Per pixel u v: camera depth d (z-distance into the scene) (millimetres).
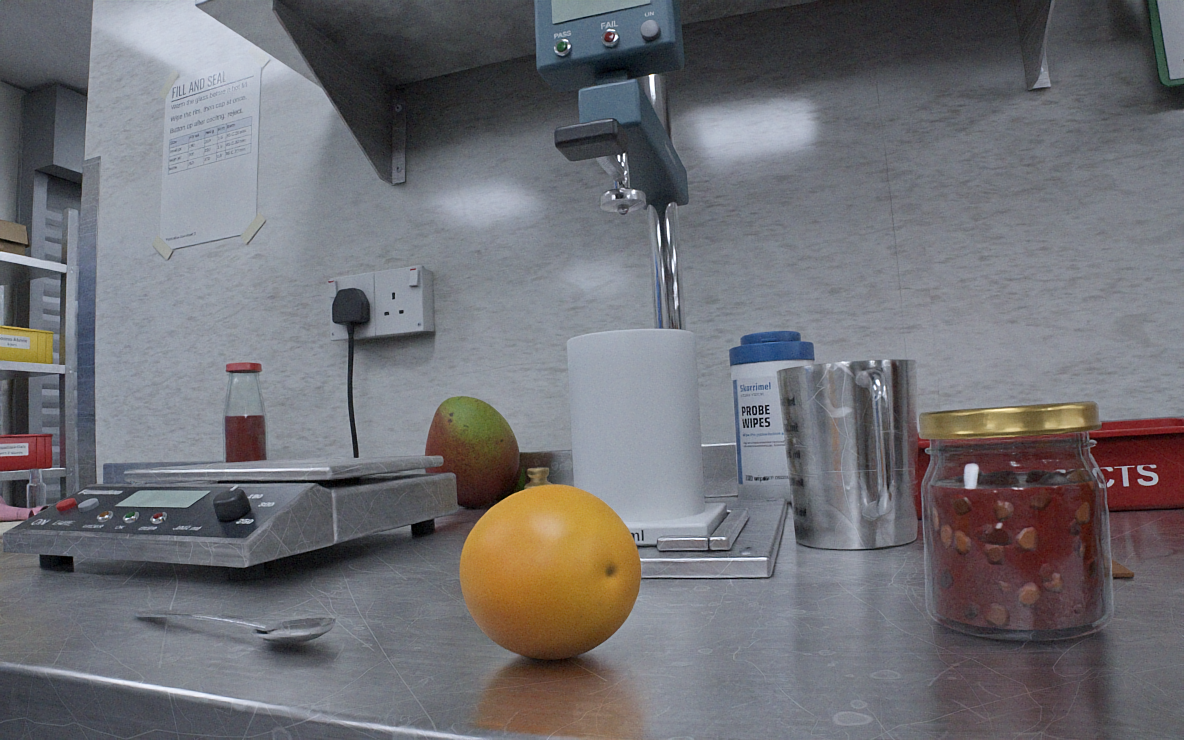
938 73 767
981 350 741
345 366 974
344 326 938
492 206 921
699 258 838
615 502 438
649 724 193
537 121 909
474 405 770
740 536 440
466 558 250
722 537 396
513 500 254
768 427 686
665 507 437
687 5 812
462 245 930
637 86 468
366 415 960
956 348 749
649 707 206
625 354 442
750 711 197
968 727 172
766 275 814
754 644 260
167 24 1128
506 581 234
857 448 426
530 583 231
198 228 1072
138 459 1088
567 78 496
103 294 1133
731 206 830
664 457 439
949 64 763
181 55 1112
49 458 2247
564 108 899
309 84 1024
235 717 218
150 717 229
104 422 1117
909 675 214
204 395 1050
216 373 1045
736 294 823
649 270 855
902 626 265
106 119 1159
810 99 808
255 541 404
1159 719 165
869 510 407
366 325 928
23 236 2240
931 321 757
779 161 816
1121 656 209
